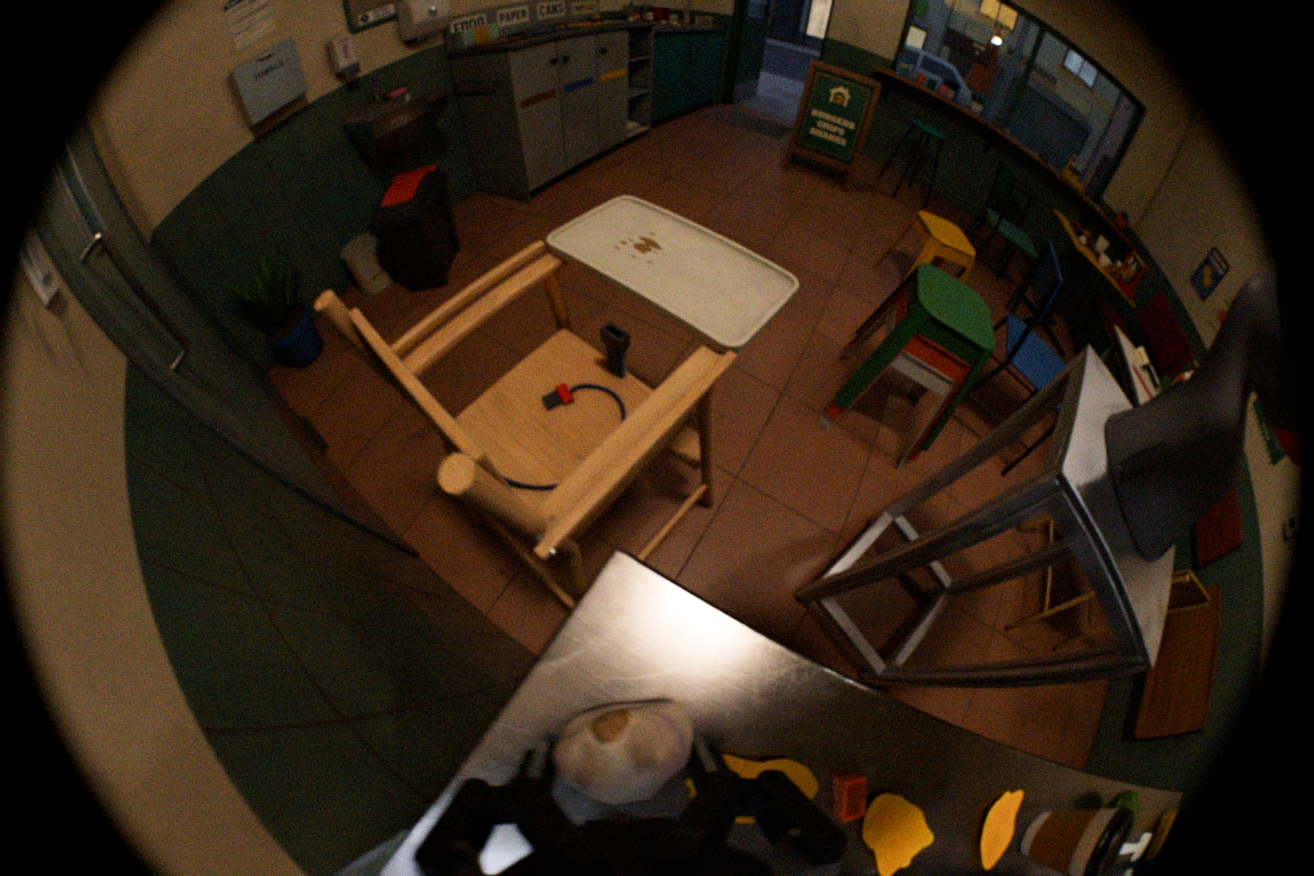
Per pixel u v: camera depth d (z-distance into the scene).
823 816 0.089
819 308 1.679
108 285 0.165
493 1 1.170
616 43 1.607
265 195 0.988
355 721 0.218
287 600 0.288
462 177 1.958
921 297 0.878
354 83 0.995
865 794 0.162
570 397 0.737
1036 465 1.348
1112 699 0.708
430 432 1.337
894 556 0.636
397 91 1.170
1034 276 0.963
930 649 1.021
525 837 0.101
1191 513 0.153
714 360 0.575
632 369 1.477
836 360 1.532
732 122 2.834
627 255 0.661
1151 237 1.005
